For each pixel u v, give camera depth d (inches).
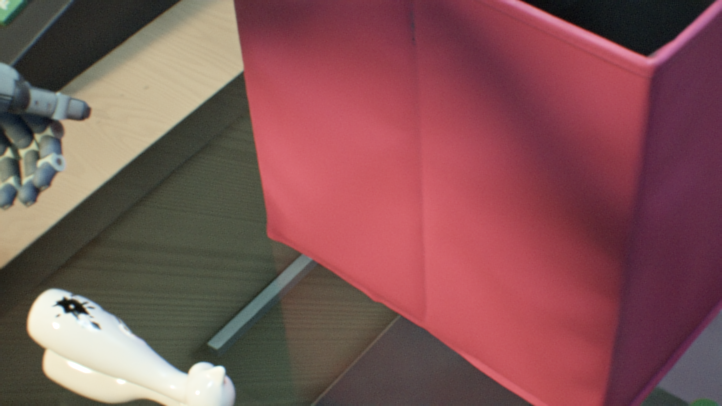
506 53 23.21
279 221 32.93
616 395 27.72
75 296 28.95
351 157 28.64
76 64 38.65
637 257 24.51
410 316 31.41
